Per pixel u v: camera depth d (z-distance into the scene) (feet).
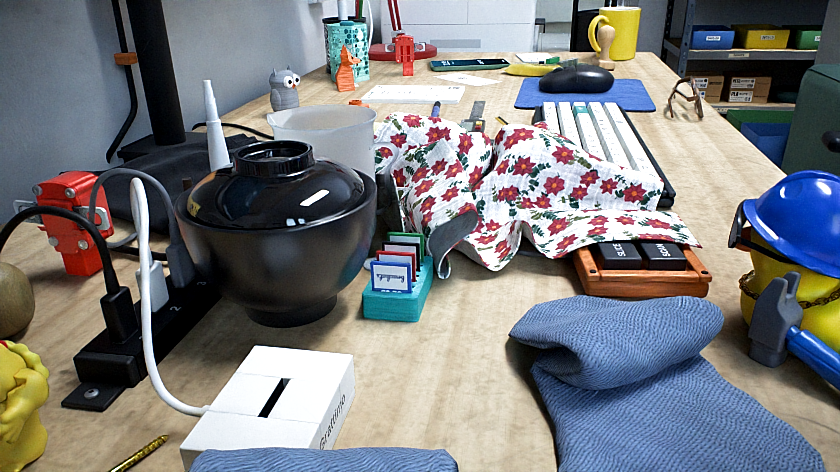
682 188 1.824
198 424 0.817
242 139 2.318
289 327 1.179
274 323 1.174
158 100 2.238
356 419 0.943
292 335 1.160
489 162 1.632
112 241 1.579
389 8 4.358
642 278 1.214
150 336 0.916
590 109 2.490
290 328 1.182
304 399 0.858
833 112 5.727
